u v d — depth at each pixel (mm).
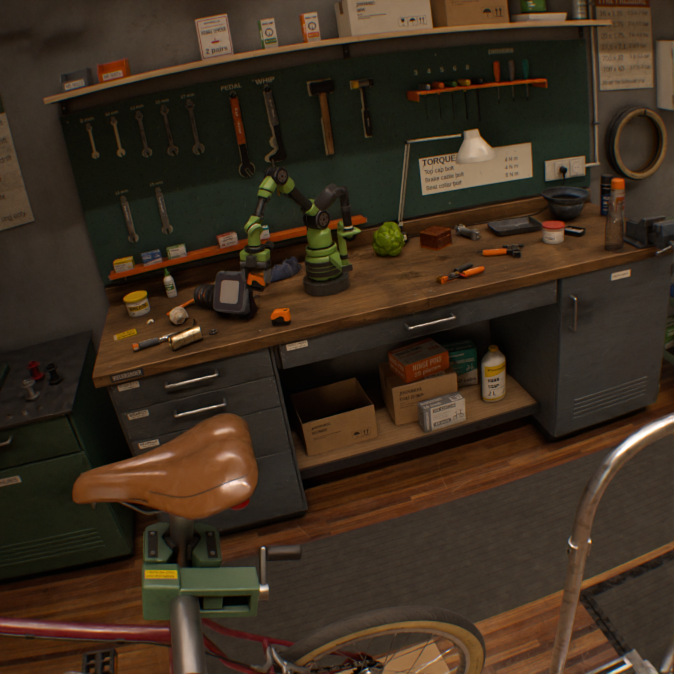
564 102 2694
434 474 2686
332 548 2370
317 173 2581
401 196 2621
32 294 2511
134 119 2297
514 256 2395
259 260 2067
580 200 2620
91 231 2445
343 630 1014
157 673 1913
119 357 2098
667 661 1340
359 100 2484
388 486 2662
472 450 2792
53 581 2351
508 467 2645
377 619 1024
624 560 2056
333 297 2290
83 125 2253
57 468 2121
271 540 2459
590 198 2945
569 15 2532
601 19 2566
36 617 2172
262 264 2071
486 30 2488
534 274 2239
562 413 2601
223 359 2103
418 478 2679
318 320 2130
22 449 2056
